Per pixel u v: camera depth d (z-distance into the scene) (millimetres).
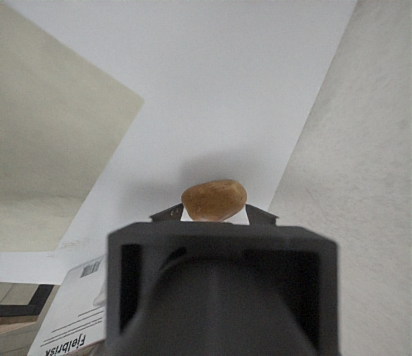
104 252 227
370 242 151
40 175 107
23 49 64
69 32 64
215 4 71
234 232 58
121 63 77
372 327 197
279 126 143
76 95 80
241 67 95
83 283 200
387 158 113
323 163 162
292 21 85
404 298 144
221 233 57
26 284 838
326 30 94
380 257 149
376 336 197
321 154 159
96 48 70
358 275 182
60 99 79
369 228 146
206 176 166
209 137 128
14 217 127
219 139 133
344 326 253
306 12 84
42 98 77
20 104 76
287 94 120
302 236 54
